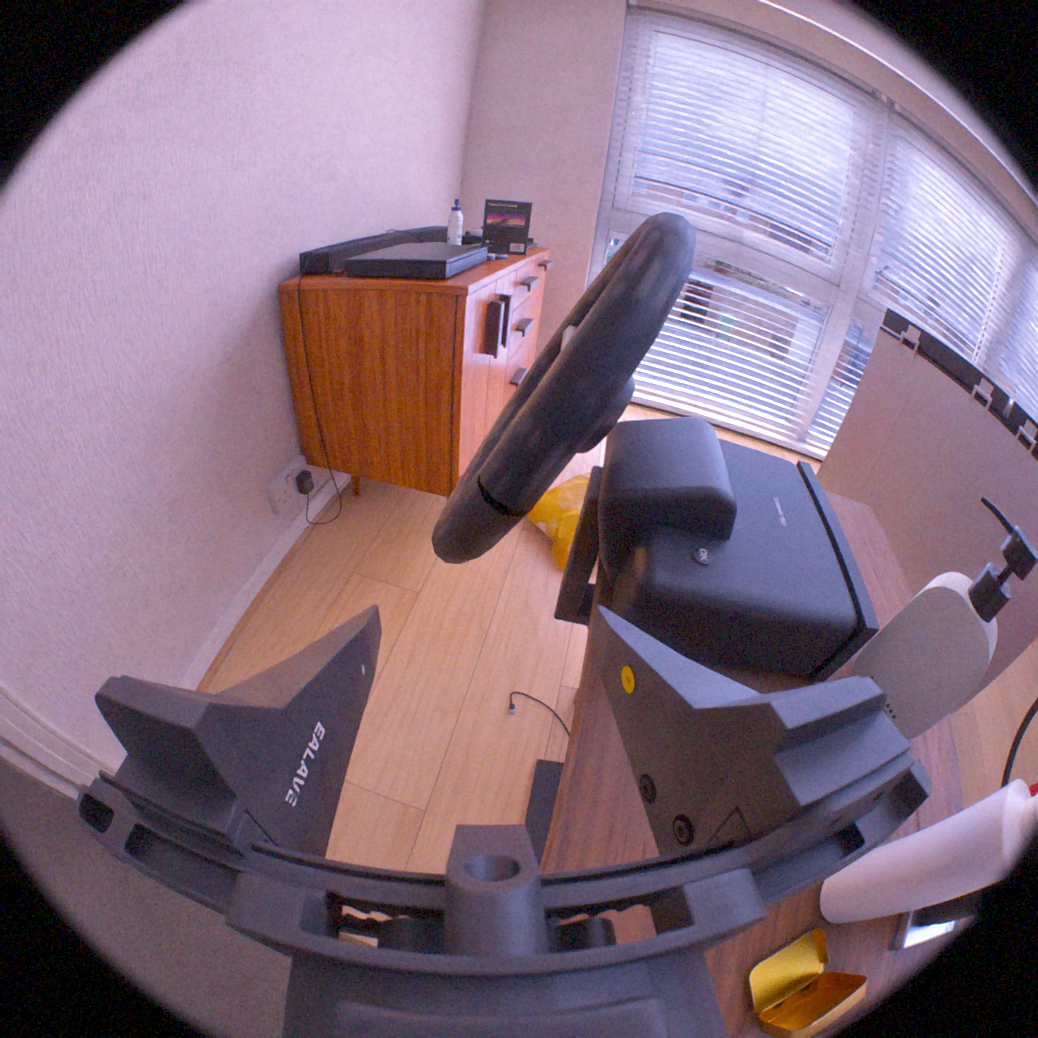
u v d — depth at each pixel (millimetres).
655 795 79
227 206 491
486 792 686
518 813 658
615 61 899
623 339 133
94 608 429
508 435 155
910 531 776
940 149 505
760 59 690
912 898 56
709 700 71
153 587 584
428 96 881
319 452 1010
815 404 1775
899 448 784
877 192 942
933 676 169
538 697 857
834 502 437
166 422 559
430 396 838
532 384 360
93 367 358
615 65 914
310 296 732
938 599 173
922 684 177
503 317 931
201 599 736
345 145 701
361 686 100
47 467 308
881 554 370
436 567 1101
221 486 757
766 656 234
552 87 1048
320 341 800
